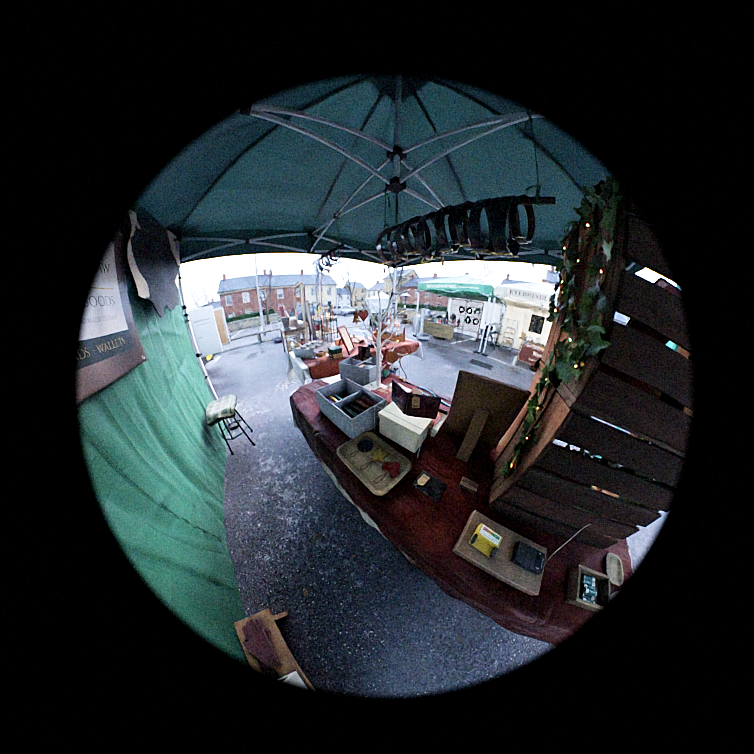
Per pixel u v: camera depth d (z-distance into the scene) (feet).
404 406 1.739
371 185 2.849
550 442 0.684
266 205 2.354
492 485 1.328
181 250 1.717
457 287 14.964
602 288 0.324
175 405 1.877
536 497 0.780
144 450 0.790
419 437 1.680
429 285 17.421
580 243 0.377
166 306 1.670
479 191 2.223
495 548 0.726
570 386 0.611
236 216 2.176
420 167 1.124
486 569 0.640
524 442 1.065
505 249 1.033
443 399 2.948
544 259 2.873
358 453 1.809
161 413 1.379
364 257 6.277
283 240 3.864
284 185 1.995
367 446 1.906
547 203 0.544
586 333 0.474
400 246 2.328
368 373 3.149
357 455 1.780
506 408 1.401
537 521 0.803
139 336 0.932
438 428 2.034
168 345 1.859
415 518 1.147
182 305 2.409
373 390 2.683
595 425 0.444
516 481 0.892
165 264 1.205
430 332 20.174
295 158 1.396
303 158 1.471
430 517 1.152
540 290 9.812
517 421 1.407
